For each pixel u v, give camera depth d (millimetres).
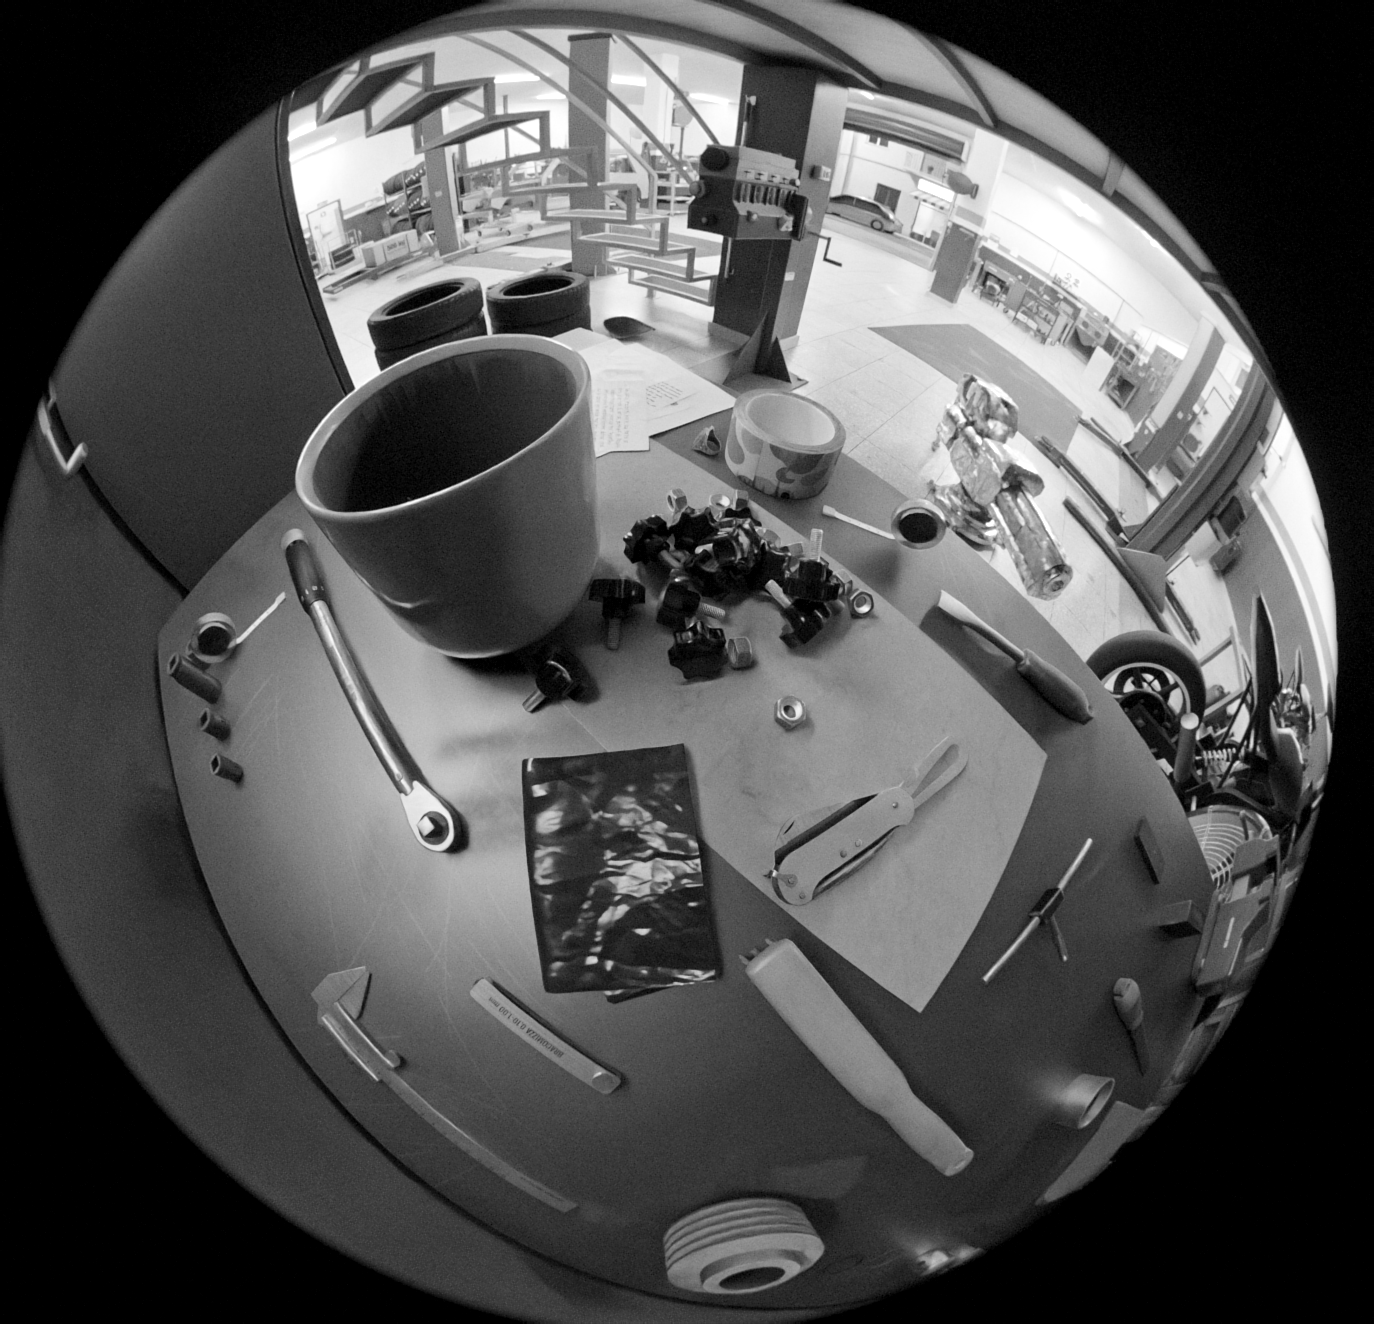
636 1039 190
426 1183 110
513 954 209
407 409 220
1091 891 217
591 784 245
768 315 1702
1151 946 170
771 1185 129
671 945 207
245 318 248
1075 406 3027
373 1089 144
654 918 214
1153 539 1415
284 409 402
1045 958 197
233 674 271
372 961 193
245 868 202
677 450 400
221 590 310
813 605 284
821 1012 164
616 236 1787
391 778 236
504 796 253
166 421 233
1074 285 4220
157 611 312
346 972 183
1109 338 4439
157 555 322
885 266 4741
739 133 1017
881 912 224
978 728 282
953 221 2762
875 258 5072
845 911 225
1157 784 258
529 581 210
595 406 426
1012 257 5047
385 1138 121
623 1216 112
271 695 267
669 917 214
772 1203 111
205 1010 97
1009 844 240
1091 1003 163
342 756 253
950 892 227
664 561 305
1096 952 188
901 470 1725
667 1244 84
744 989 207
